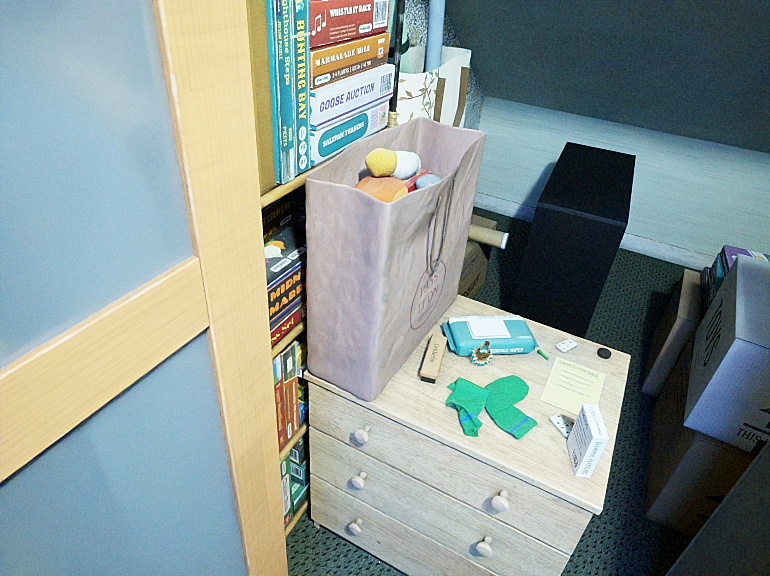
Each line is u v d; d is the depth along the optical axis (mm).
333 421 1085
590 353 1155
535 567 1001
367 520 1214
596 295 1862
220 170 421
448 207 1024
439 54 1369
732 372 1188
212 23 366
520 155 2840
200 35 360
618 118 2478
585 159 2162
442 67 1184
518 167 2878
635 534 1446
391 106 1080
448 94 1273
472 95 2594
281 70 732
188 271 427
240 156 437
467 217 1124
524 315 2031
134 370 408
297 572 1296
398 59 1027
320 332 960
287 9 702
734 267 1448
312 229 846
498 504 915
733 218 2499
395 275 883
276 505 743
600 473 895
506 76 2413
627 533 1447
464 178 1038
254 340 549
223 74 390
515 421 971
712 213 2532
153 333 413
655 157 2531
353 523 1209
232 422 563
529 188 2906
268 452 665
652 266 2676
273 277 913
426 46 1377
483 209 3085
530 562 1001
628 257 2736
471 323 1133
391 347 969
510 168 2903
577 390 1054
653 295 2453
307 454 1327
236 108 414
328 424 1099
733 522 946
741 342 1147
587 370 1106
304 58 776
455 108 1343
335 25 830
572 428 919
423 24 1839
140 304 391
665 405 1661
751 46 1558
